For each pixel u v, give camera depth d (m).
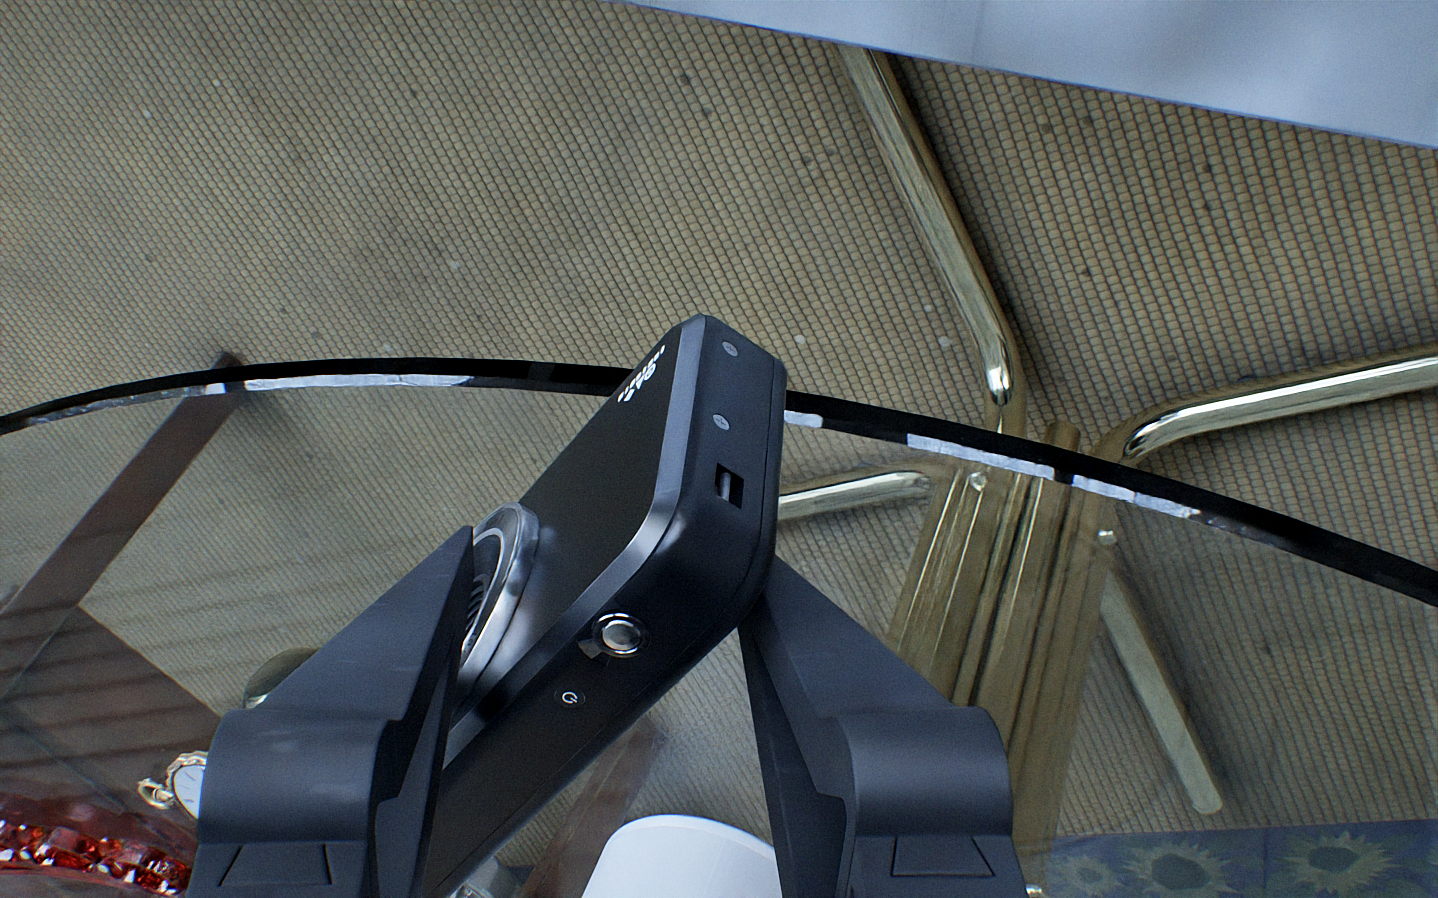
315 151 1.349
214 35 1.308
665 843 0.499
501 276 1.370
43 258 1.531
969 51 0.392
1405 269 1.116
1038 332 1.239
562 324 1.382
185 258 1.473
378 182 1.349
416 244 1.377
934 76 1.136
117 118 1.395
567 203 1.301
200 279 1.484
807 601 0.240
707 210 1.264
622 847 0.508
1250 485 1.266
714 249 1.285
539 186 1.300
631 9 1.176
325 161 1.353
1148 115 1.105
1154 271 1.177
